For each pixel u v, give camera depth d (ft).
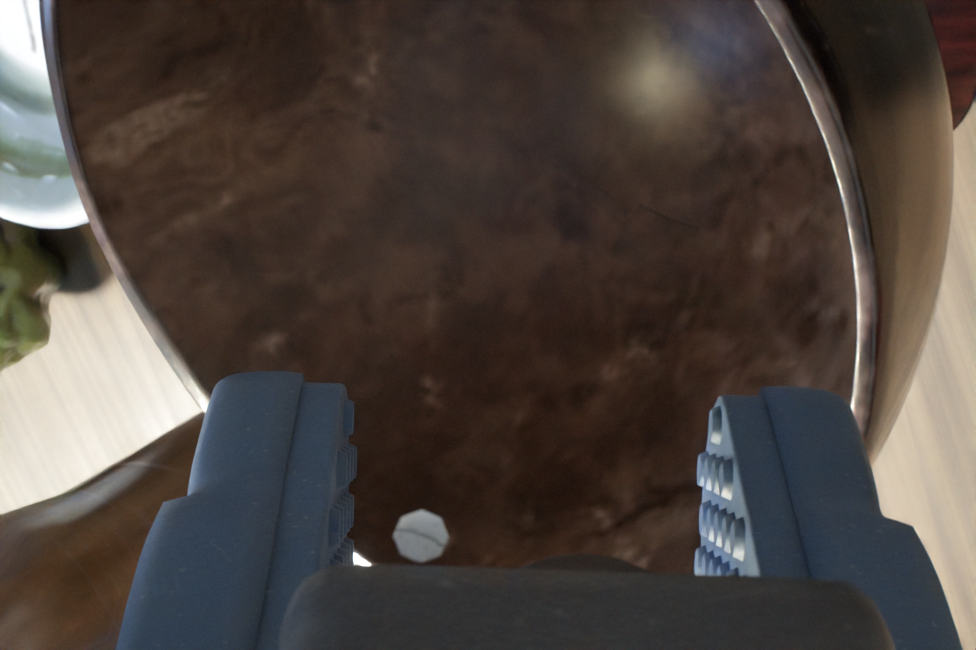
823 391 0.512
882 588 0.427
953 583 0.982
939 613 0.421
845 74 0.581
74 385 1.454
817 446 0.482
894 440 0.961
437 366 0.901
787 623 0.269
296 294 0.900
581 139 0.899
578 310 0.897
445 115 0.905
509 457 0.879
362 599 0.276
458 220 0.912
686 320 0.869
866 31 0.598
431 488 0.877
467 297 0.909
